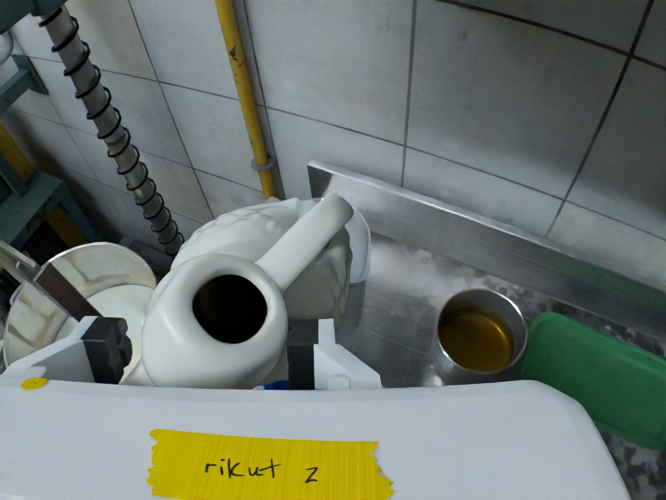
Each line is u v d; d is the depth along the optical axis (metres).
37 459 0.078
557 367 0.555
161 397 0.099
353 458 0.084
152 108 0.736
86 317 0.146
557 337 0.577
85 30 0.637
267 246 0.186
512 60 0.399
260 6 0.476
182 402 0.098
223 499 0.074
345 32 0.460
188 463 0.081
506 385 0.105
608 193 0.461
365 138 0.578
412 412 0.097
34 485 0.072
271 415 0.095
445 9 0.388
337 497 0.076
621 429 0.501
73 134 0.963
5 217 1.023
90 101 0.627
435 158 0.550
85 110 0.847
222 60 0.573
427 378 0.564
